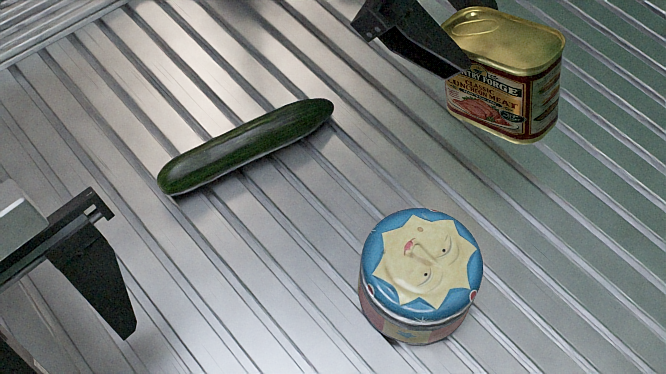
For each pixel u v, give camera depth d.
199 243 0.645
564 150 0.687
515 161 0.682
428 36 0.512
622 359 0.574
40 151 0.687
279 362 0.573
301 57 0.765
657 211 0.650
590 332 0.587
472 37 0.542
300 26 0.778
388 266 0.537
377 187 0.664
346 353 0.589
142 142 0.693
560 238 0.635
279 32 0.775
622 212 0.655
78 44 0.780
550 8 0.793
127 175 0.672
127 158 0.697
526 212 0.652
